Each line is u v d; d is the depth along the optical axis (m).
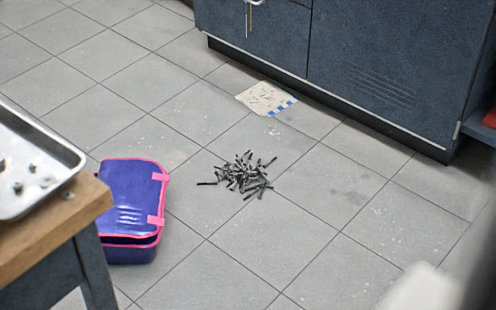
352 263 1.818
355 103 2.157
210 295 1.740
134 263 1.809
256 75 2.514
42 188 0.825
